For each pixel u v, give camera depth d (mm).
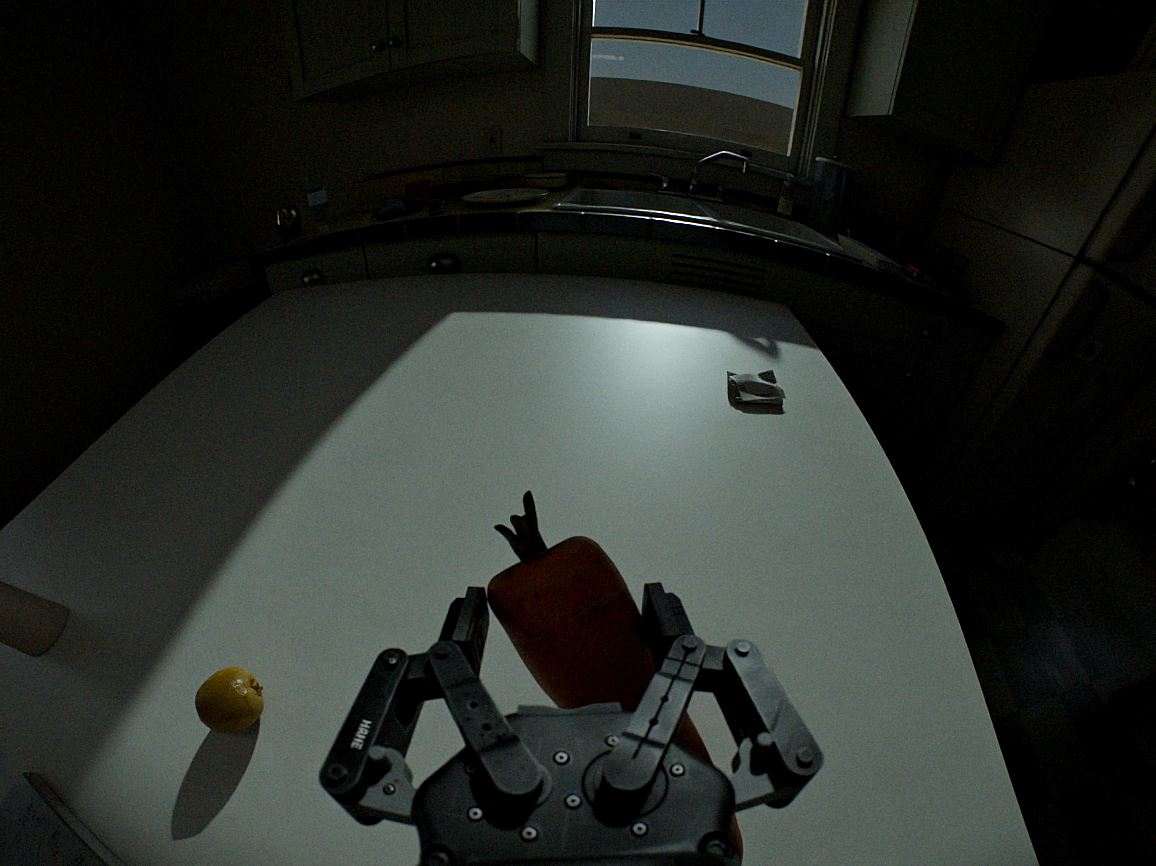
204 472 347
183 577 243
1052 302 554
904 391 988
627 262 869
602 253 860
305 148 1078
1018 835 97
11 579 170
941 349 856
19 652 128
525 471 380
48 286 608
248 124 946
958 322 781
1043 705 596
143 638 187
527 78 953
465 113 1047
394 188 1244
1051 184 468
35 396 625
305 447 391
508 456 394
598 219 781
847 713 202
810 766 66
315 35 594
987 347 823
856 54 689
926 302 755
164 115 812
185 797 116
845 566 300
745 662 109
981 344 802
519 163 1185
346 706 202
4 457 524
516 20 629
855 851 125
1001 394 773
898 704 197
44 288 595
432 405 452
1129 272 373
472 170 1205
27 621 130
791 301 873
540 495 359
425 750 189
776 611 274
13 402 547
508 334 585
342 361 532
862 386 1016
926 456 1156
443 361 526
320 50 632
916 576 283
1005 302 721
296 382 492
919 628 243
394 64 700
